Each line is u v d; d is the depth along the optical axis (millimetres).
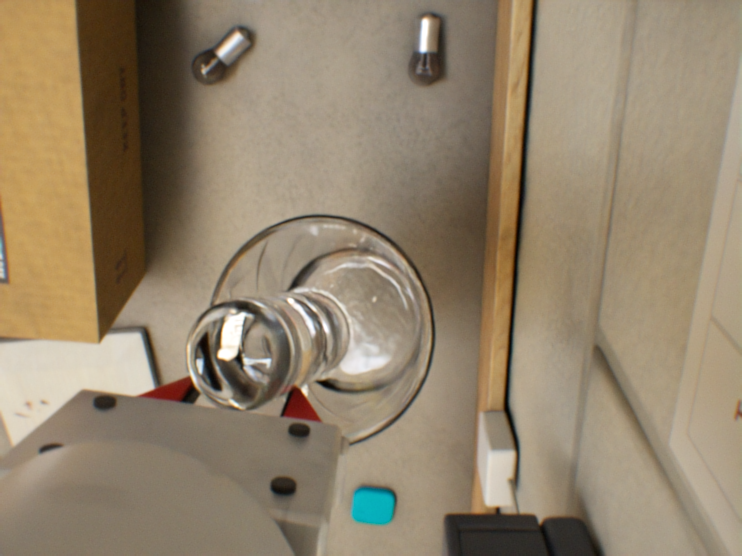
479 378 612
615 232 311
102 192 477
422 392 634
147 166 560
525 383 509
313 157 552
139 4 512
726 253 195
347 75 527
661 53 258
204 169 560
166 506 126
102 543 112
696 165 231
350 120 540
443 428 648
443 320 605
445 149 546
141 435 189
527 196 495
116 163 500
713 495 204
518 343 534
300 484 174
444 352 617
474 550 329
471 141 543
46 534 112
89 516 117
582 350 364
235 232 580
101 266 488
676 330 248
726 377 196
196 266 593
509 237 508
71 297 484
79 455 139
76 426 189
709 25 221
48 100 431
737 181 189
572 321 382
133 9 509
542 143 448
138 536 116
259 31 517
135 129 537
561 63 399
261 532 139
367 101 534
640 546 282
